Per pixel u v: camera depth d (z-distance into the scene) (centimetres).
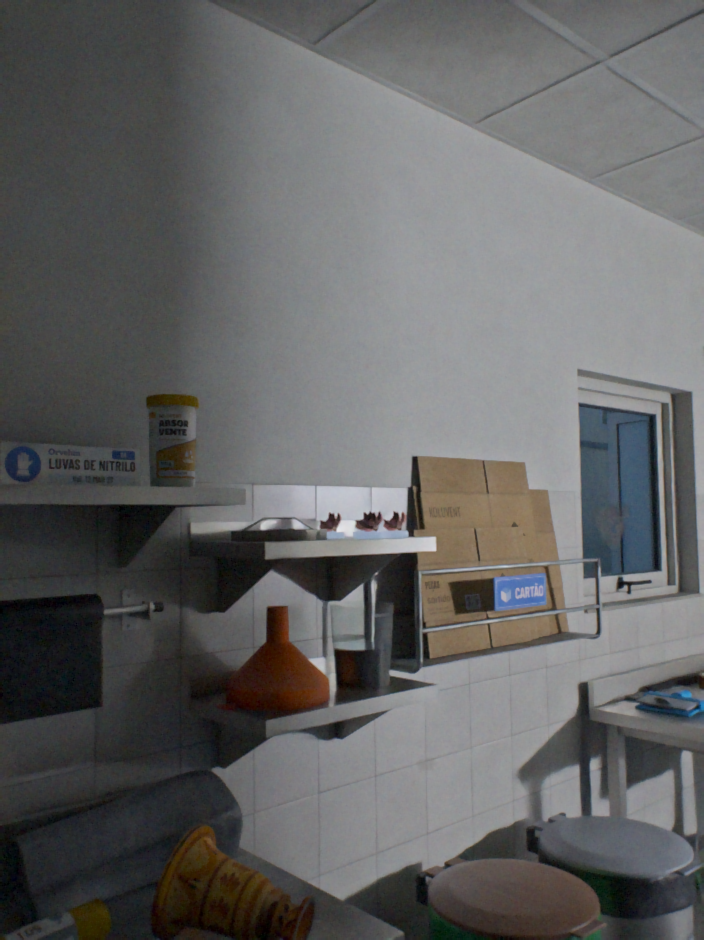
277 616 164.3
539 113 231.7
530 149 254.0
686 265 323.8
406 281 217.0
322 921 125.0
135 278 164.5
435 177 226.9
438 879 191.5
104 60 162.8
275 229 188.8
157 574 164.3
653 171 271.7
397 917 202.6
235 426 178.5
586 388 285.7
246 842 174.9
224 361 177.5
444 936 176.1
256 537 158.8
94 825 136.8
